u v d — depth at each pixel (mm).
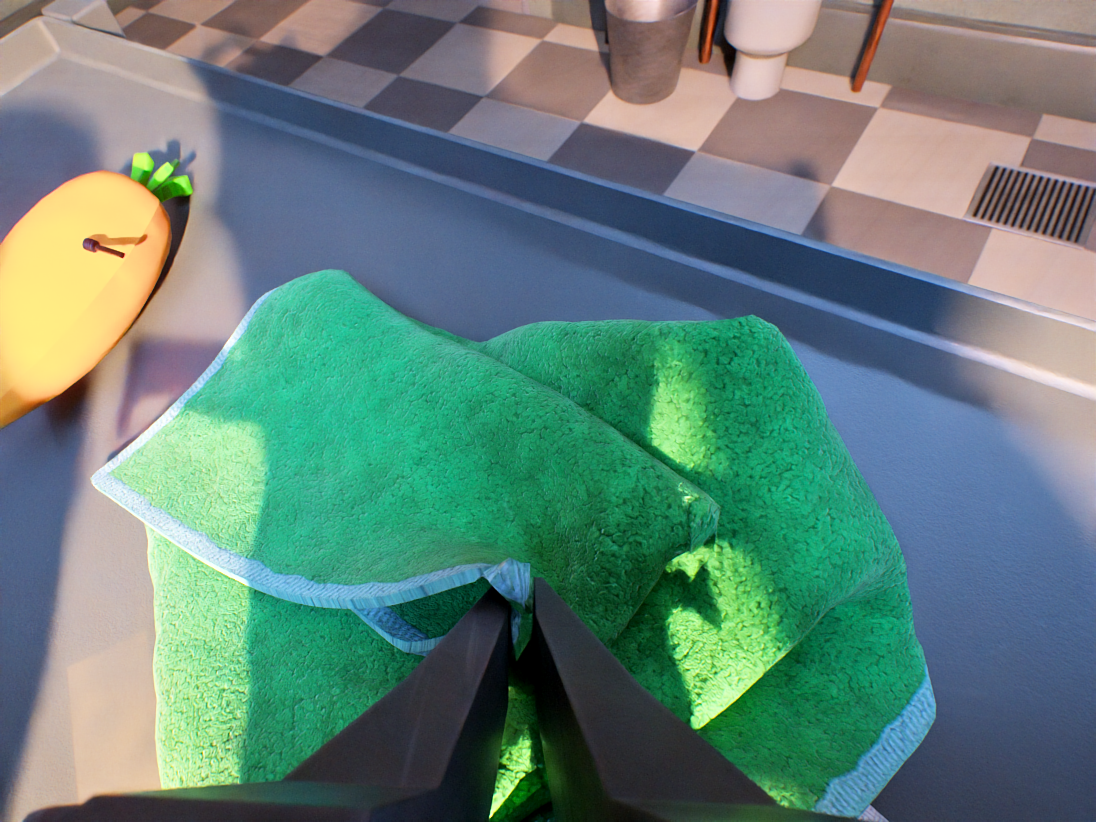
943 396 165
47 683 161
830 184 1436
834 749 118
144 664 160
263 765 114
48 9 335
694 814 53
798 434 123
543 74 1837
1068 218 1284
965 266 1263
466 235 224
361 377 171
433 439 153
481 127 1748
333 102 249
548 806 118
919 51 1498
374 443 162
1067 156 1373
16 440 206
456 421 150
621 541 121
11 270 184
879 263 168
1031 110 1458
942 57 1481
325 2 2284
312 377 182
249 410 187
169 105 303
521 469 140
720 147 1557
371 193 245
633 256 207
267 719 122
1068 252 1244
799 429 123
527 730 116
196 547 157
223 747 121
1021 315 156
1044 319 154
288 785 63
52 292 185
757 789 66
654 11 1659
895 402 166
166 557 162
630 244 210
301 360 185
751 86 1610
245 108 286
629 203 201
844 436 163
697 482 130
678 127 1621
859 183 1425
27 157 298
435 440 153
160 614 151
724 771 68
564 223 220
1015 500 148
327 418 174
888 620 131
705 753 71
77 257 192
